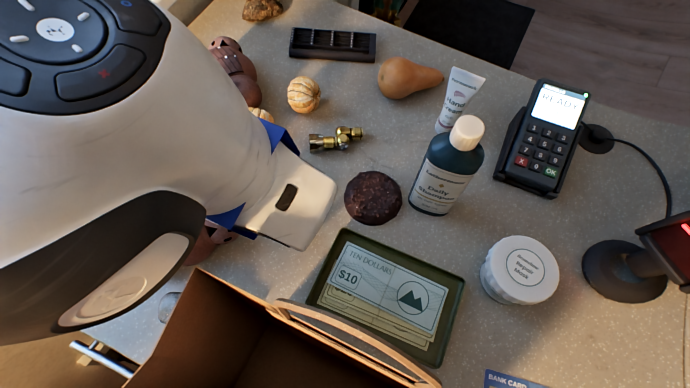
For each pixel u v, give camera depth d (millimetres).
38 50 146
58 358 830
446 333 486
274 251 529
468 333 492
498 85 669
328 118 627
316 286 506
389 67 599
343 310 493
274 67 669
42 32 150
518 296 452
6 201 160
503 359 480
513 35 1983
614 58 1935
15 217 162
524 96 661
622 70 1903
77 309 189
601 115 648
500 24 2014
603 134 611
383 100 647
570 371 478
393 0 1160
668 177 600
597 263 518
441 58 691
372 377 466
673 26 2006
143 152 167
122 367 539
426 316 491
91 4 156
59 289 174
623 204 578
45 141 148
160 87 154
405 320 488
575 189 587
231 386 444
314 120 625
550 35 1998
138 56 150
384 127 624
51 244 169
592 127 633
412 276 512
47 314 178
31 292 171
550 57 1934
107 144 154
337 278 507
